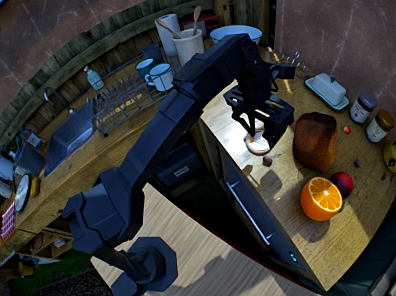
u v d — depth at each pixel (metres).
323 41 0.476
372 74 0.358
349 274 0.352
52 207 0.535
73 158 0.544
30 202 0.478
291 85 0.546
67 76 0.648
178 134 0.195
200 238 0.513
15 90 0.467
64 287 0.965
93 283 1.015
